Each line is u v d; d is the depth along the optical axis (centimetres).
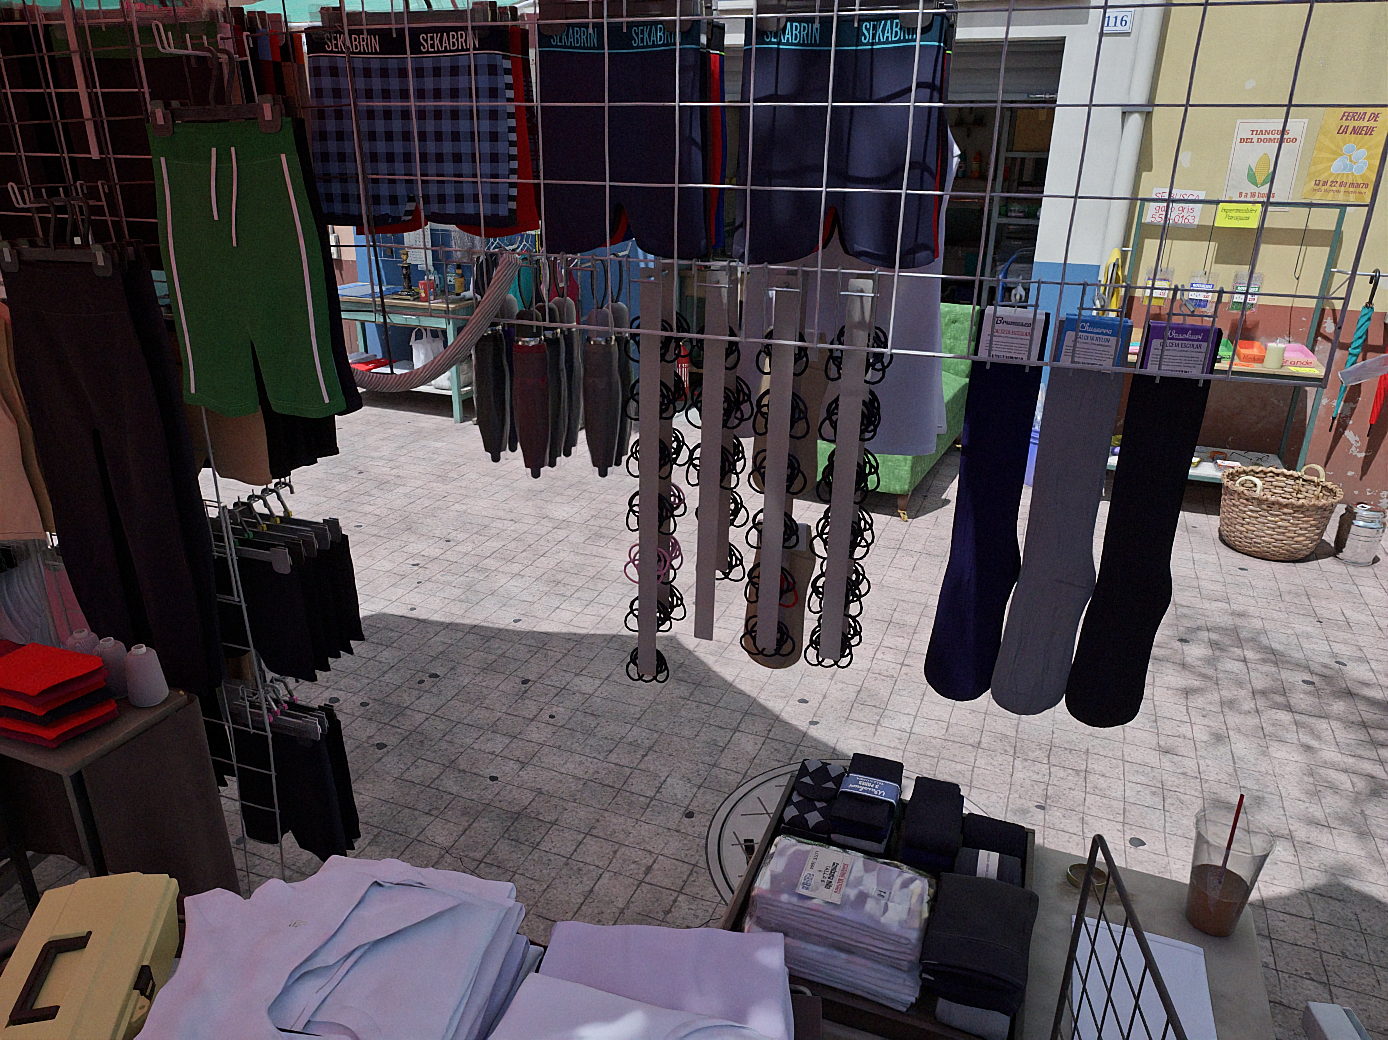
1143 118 478.3
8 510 183.4
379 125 146.5
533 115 148.2
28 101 169.4
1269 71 460.0
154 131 146.3
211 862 179.3
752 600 158.1
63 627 214.8
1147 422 125.0
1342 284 466.9
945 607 144.1
